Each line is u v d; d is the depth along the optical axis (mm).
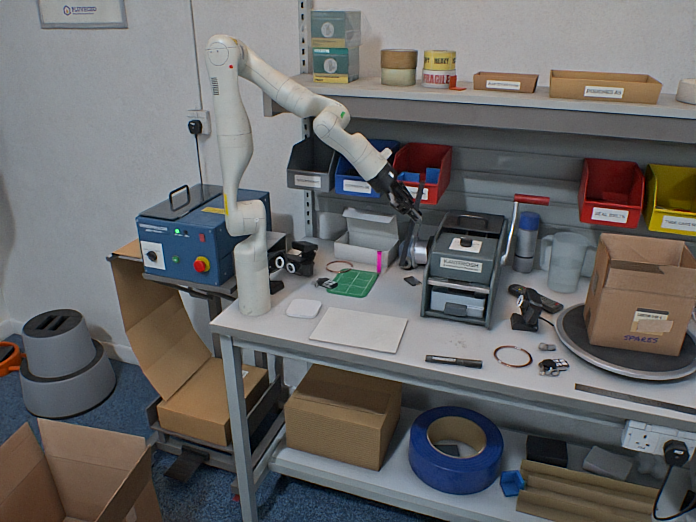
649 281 1260
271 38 1894
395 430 2108
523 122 1407
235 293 2432
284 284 1746
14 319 3072
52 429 1795
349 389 2018
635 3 1496
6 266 2910
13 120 2460
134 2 2012
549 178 1735
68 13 2121
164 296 2193
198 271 1687
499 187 1801
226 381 1653
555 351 1410
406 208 1388
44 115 2384
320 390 2012
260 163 2115
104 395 2570
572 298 1665
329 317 1552
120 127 2271
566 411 1304
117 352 2860
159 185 2327
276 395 2287
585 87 1361
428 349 1420
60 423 1777
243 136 1382
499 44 1659
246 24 1903
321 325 1513
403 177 1734
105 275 2670
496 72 1566
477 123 1447
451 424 2029
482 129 1742
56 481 1900
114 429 2412
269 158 2093
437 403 2305
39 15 2166
